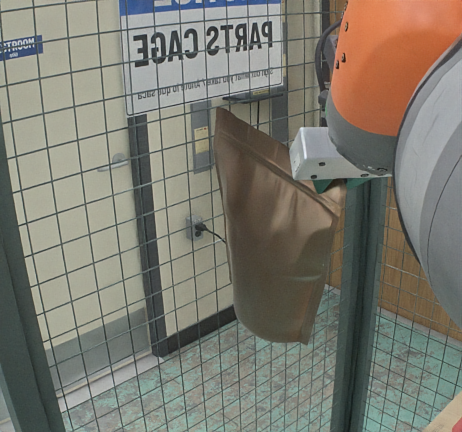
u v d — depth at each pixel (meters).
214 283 2.885
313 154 0.509
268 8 1.039
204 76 0.982
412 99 0.228
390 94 0.347
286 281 0.737
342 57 0.371
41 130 2.091
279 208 0.696
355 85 0.367
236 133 0.709
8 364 0.812
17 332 0.811
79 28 2.076
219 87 1.012
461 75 0.200
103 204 2.378
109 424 2.323
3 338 0.796
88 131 2.235
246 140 0.699
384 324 2.969
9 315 0.795
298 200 0.669
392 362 2.664
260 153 0.689
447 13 0.300
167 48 0.913
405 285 2.933
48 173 2.161
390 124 0.376
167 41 0.909
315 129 0.518
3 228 0.766
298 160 0.528
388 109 0.361
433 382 2.500
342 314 1.484
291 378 2.597
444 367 2.595
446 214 0.182
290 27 2.768
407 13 0.306
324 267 0.695
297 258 0.699
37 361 0.860
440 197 0.187
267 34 1.055
